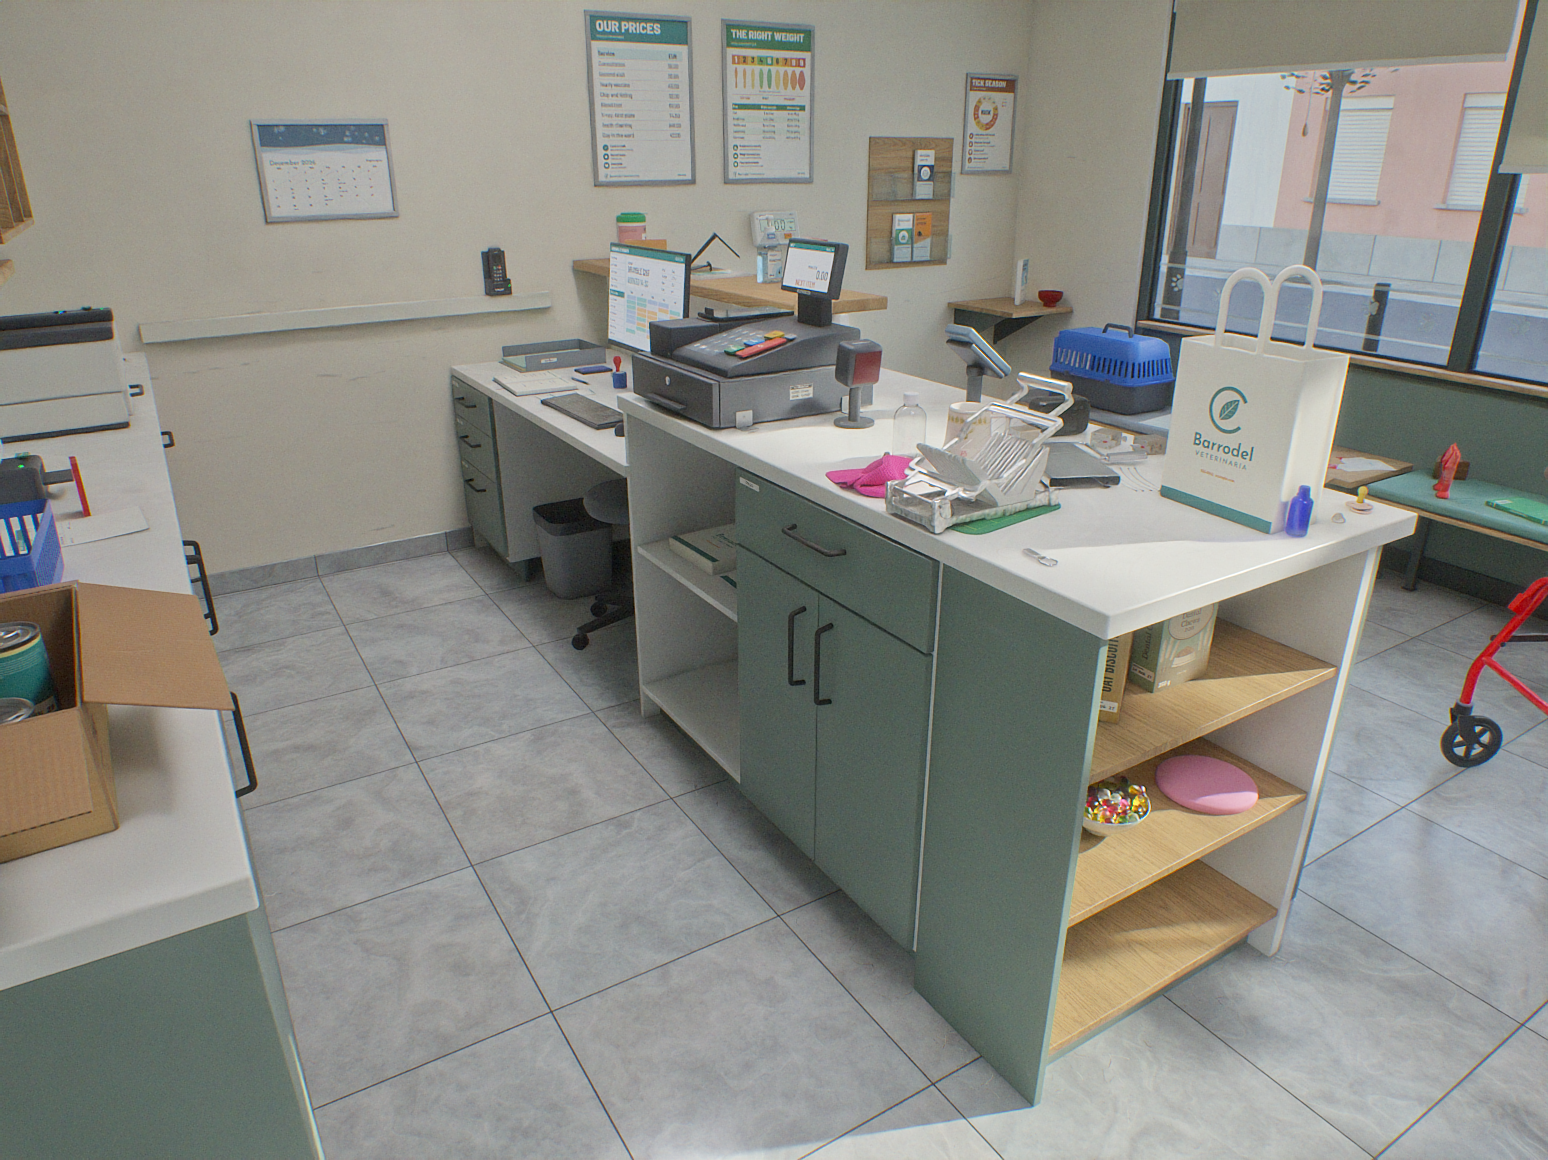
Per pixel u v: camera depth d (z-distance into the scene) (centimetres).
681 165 408.6
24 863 86.9
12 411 220.0
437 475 398.7
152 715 110.8
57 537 149.8
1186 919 192.5
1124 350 421.0
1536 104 307.8
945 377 519.8
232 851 88.8
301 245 346.8
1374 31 343.8
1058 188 483.4
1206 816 177.7
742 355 217.4
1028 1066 166.4
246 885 86.0
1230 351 157.1
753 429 218.5
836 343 227.5
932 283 495.6
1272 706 187.1
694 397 221.1
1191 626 164.7
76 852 88.4
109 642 99.3
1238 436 158.7
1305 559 151.5
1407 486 335.3
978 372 227.7
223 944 86.9
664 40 388.2
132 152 312.5
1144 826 175.3
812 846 212.1
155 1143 89.5
